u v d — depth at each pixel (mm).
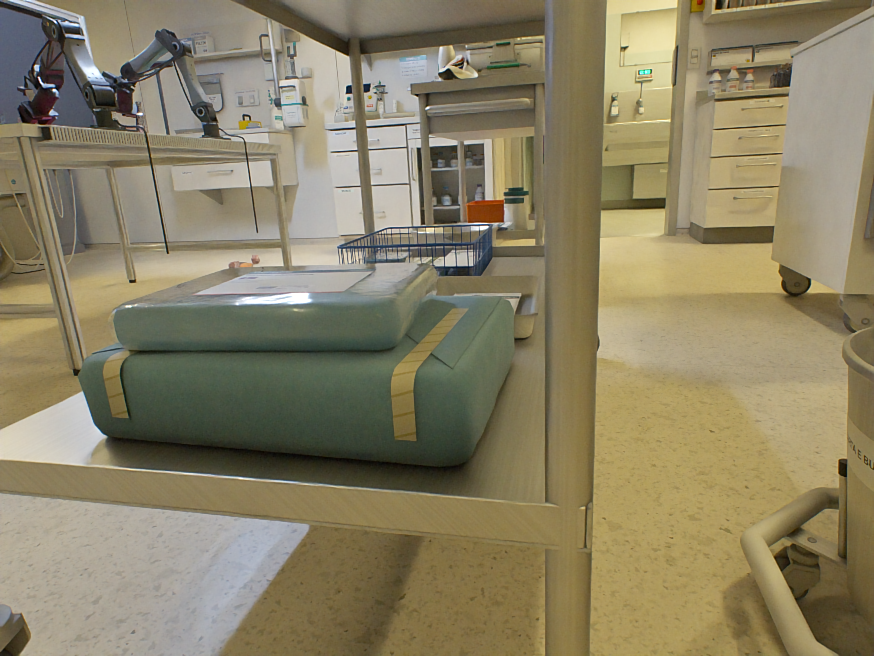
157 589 783
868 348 599
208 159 3014
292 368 482
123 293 2997
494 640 668
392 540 860
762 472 990
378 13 1278
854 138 1583
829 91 1742
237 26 4374
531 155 6702
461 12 1306
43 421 616
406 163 3824
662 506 908
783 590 568
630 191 6606
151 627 716
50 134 1554
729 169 3399
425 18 1341
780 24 3596
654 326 1890
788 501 904
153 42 2333
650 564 779
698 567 769
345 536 875
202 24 4448
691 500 920
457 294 1082
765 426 1156
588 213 310
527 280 1080
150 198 4985
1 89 2552
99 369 532
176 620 725
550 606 389
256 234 4846
